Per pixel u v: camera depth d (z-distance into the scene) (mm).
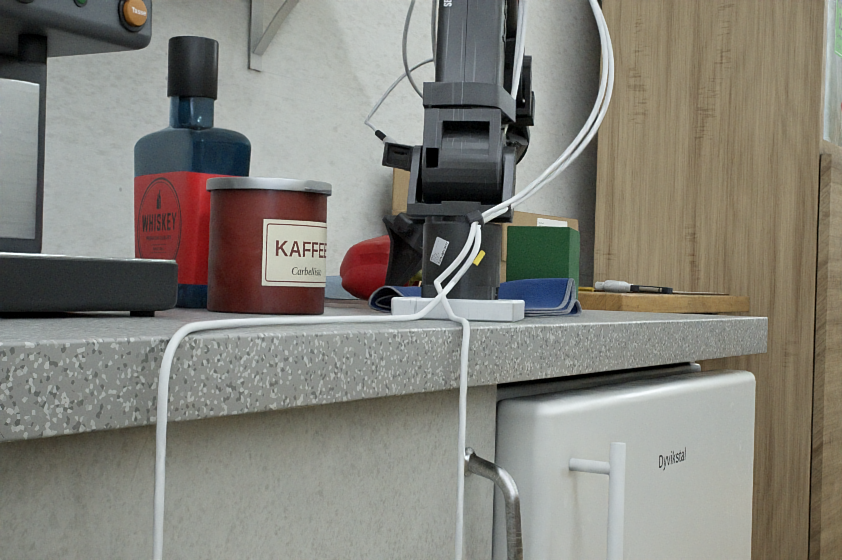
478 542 942
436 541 888
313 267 987
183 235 1057
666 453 1172
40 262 747
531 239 1258
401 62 1935
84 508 601
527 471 957
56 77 1348
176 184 1069
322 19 1756
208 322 655
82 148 1381
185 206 1055
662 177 2295
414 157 1004
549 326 943
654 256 2301
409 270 1286
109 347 556
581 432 1004
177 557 658
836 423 2226
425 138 992
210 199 1004
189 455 664
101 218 1408
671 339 1170
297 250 974
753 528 2203
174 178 1072
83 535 601
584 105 2527
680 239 2276
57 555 588
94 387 549
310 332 686
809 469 2157
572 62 2472
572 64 2472
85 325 680
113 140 1421
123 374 564
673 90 2287
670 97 2290
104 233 1413
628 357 1080
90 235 1395
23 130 898
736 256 2225
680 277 2275
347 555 793
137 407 572
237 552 700
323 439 767
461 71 1003
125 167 1438
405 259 1300
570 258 1262
